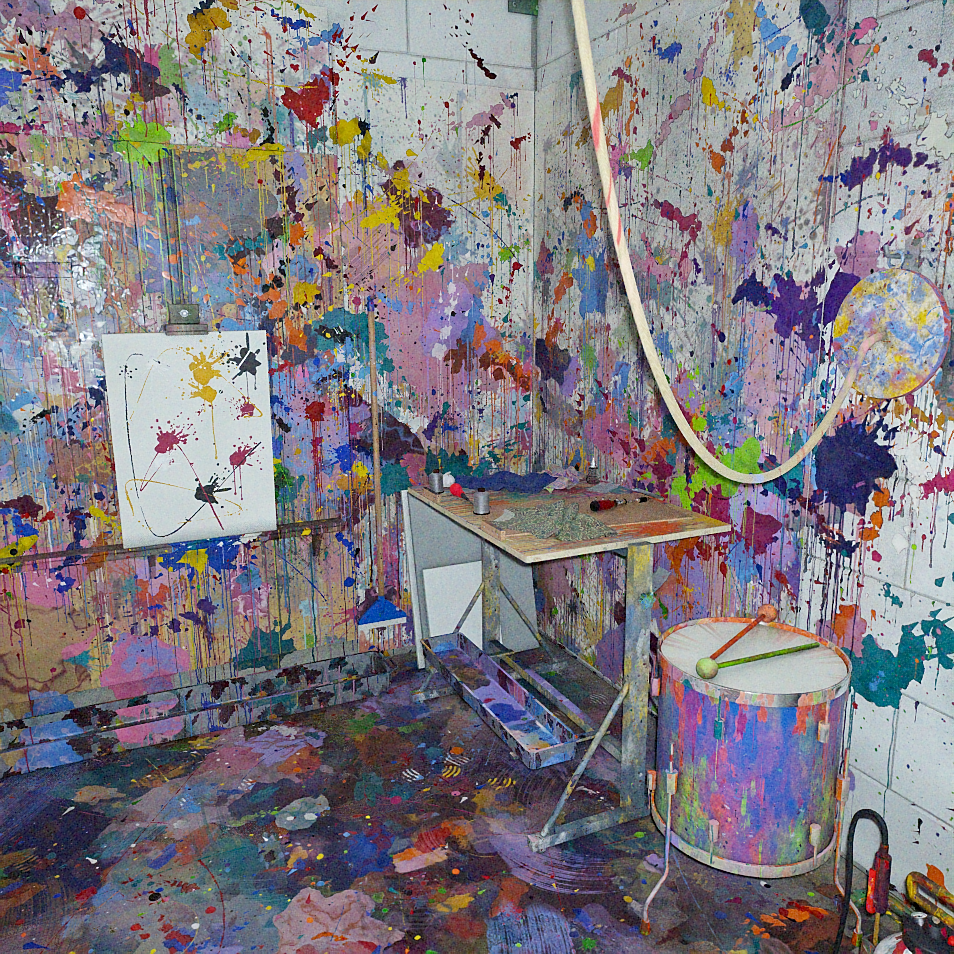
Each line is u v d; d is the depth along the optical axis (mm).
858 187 1899
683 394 2516
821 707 1707
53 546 2695
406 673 3188
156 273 2668
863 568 1984
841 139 1924
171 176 2596
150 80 2595
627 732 2208
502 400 3329
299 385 2931
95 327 2624
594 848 2176
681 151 2419
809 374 2067
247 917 1948
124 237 2610
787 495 2173
